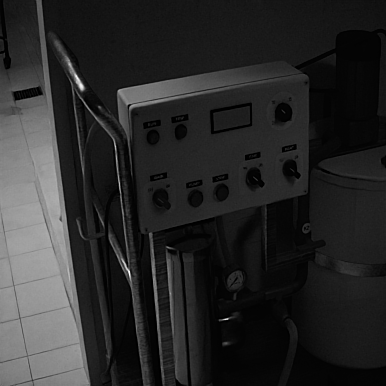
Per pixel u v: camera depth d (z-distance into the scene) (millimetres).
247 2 1746
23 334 2262
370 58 1518
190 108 1159
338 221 1551
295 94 1220
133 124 1136
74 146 1721
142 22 1670
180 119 1159
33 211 3017
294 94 1220
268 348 1869
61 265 2487
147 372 1345
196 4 1701
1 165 3471
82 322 1902
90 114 1707
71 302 2342
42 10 1569
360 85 1543
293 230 1727
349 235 1549
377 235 1530
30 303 2415
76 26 1616
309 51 1858
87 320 1906
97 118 1133
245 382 1757
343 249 1570
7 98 4390
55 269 2601
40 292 2472
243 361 1830
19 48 5471
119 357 1872
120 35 1662
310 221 1618
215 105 1174
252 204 1270
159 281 1306
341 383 1666
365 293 1592
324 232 1588
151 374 1351
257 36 1789
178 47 1725
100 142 1742
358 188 1492
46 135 3781
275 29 1800
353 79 1542
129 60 1693
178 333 1448
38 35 5128
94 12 1619
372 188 1483
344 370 1766
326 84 1914
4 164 3479
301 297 1731
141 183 1177
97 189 1784
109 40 1657
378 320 1618
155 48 1705
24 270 2605
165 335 1355
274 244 1414
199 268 1380
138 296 1275
